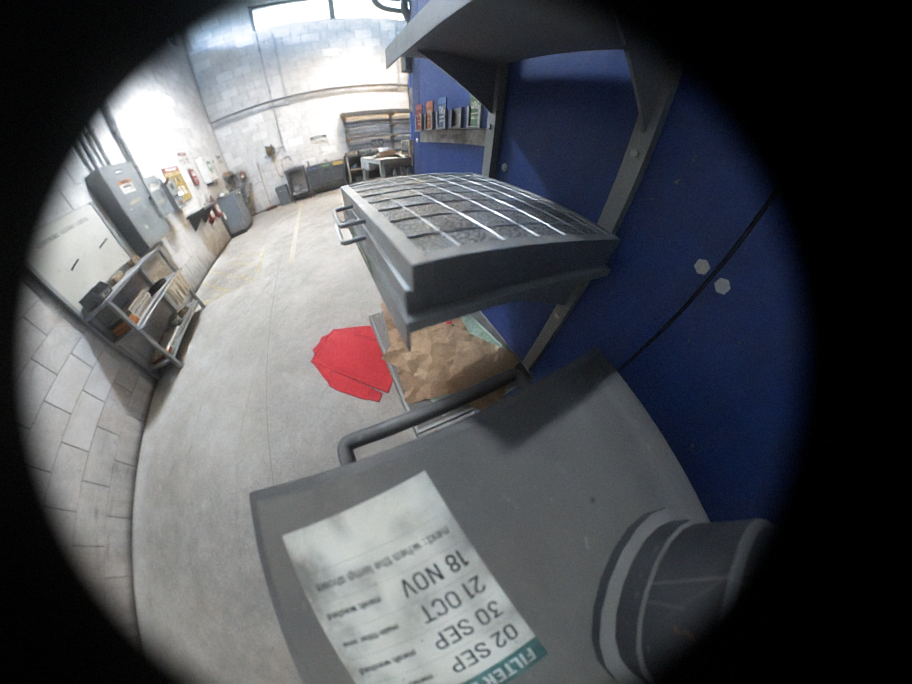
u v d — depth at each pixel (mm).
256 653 340
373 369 1268
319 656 72
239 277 2114
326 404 1147
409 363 568
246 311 1686
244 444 990
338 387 1203
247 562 623
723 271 100
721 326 118
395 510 152
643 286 215
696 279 136
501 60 166
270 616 480
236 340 1472
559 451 173
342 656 75
